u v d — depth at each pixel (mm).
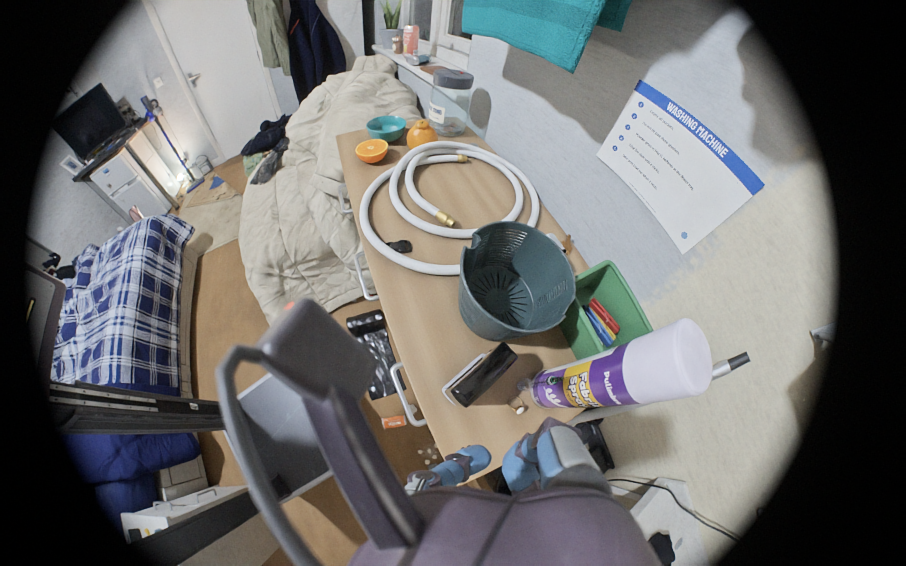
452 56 742
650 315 287
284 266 938
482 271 344
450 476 100
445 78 416
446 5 612
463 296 258
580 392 179
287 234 905
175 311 849
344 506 698
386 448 876
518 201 430
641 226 273
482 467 120
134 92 701
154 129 1071
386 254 345
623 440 355
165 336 716
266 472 561
